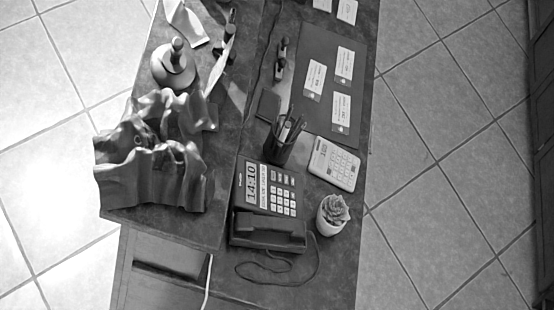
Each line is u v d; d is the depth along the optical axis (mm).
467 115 3453
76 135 2816
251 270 1837
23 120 2777
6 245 2553
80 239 2643
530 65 3580
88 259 2620
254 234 1848
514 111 3556
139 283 1851
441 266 3045
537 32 3582
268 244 1848
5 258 2532
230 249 1845
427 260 3038
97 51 3007
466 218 3190
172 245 1658
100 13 3093
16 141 2732
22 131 2757
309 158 2032
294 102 2096
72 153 2779
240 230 1810
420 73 3480
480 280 3072
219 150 1723
